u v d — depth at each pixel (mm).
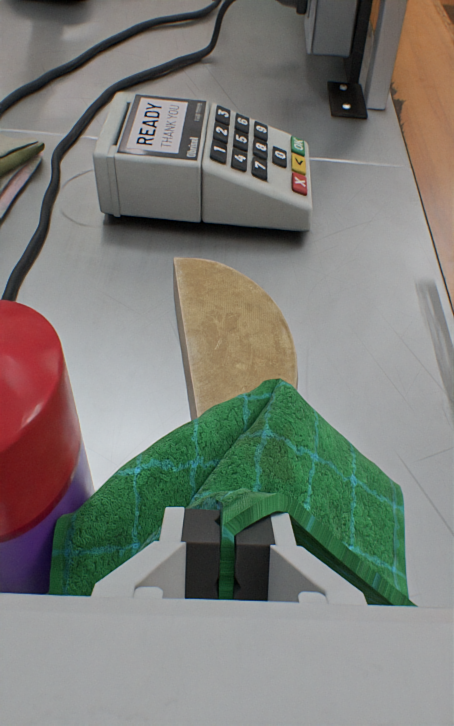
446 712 69
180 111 428
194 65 593
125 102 434
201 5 701
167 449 241
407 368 344
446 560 269
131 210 412
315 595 102
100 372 328
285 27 672
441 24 868
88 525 223
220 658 75
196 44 626
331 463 258
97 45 593
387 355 350
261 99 554
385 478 277
